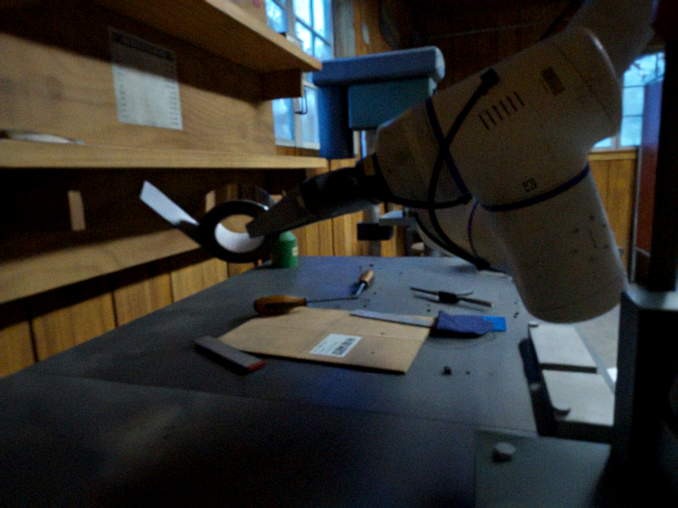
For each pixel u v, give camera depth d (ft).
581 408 1.361
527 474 0.935
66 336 2.456
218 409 1.582
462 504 1.083
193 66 3.101
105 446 1.389
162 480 1.219
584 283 1.337
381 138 1.373
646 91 12.802
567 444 1.029
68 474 1.262
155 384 1.799
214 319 2.602
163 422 1.506
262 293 3.136
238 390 1.717
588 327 10.407
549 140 1.211
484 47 14.617
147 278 3.051
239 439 1.394
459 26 14.731
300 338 2.193
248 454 1.316
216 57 3.369
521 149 1.225
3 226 1.840
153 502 1.137
